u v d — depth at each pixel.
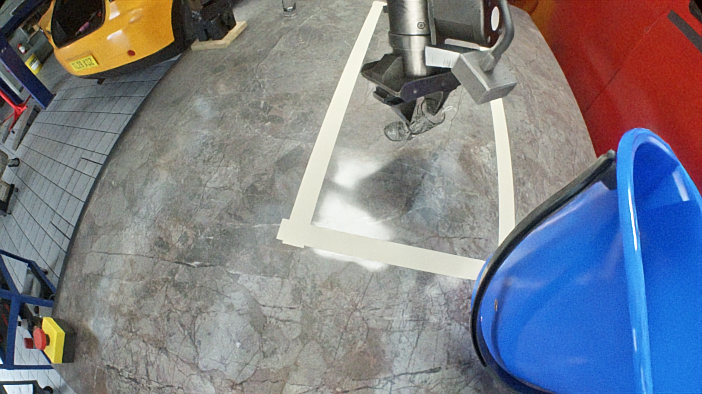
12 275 0.919
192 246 0.345
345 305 0.322
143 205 0.368
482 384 0.280
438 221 0.366
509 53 0.556
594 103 0.519
